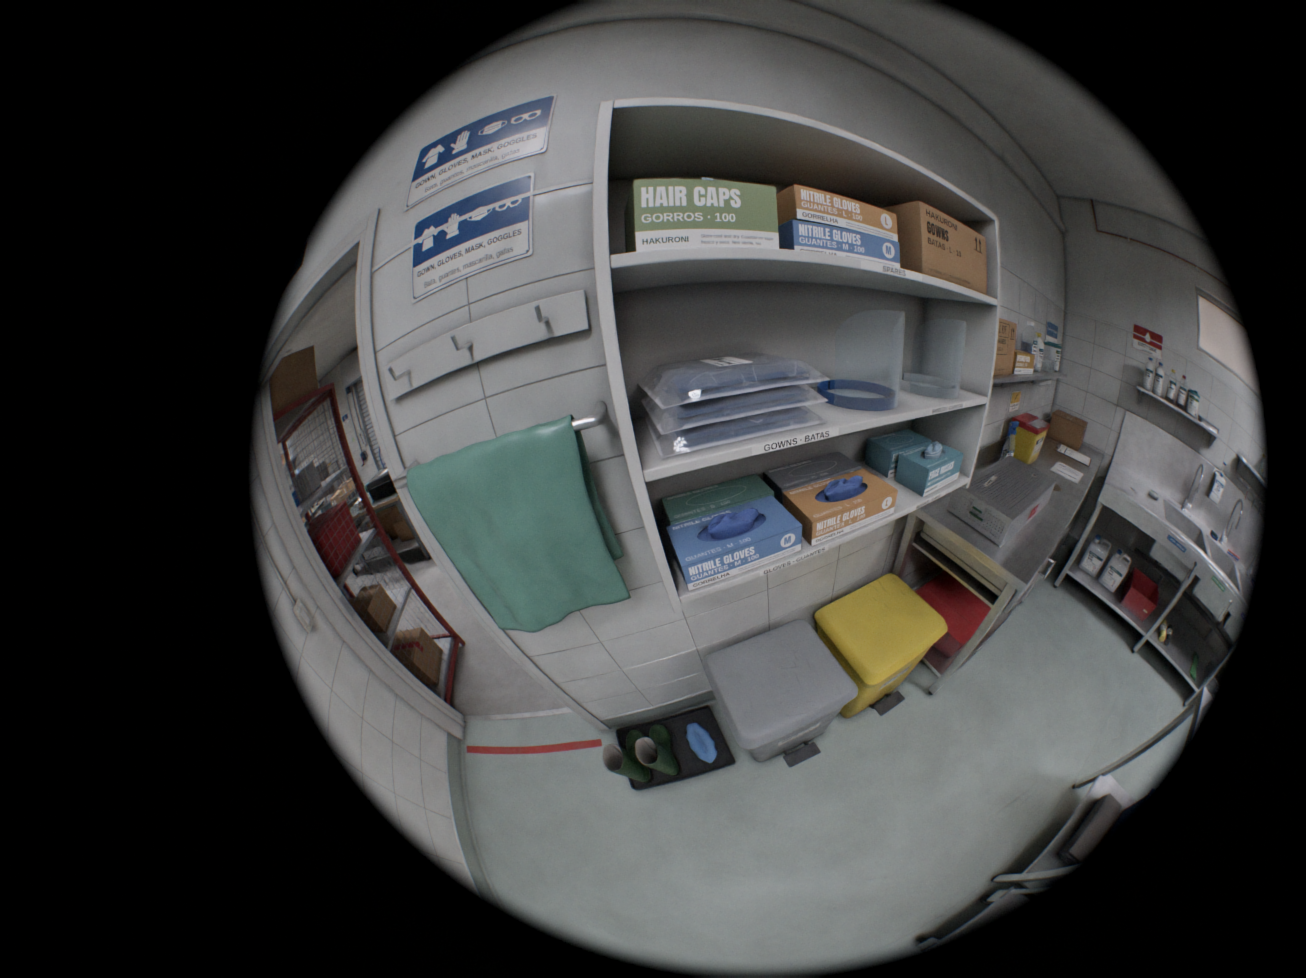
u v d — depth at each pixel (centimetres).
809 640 100.4
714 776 93.3
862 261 40.2
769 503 67.5
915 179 39.0
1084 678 86.6
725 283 57.5
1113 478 114.3
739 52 24.5
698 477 74.6
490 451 41.6
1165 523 66.6
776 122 25.4
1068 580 155.8
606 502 68.0
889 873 38.6
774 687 85.1
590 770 86.8
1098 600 128.4
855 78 35.3
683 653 103.3
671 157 33.9
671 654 100.9
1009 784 58.1
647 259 29.4
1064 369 161.8
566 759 88.6
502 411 49.2
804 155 36.1
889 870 40.2
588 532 55.7
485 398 46.4
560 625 75.6
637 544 76.2
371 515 77.1
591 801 71.6
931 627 97.6
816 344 72.6
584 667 86.6
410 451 39.9
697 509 66.5
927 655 122.5
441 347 35.7
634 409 61.3
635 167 34.9
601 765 90.7
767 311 64.0
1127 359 103.2
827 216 38.9
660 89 27.9
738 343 64.7
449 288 32.7
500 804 49.3
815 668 90.2
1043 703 88.5
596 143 18.7
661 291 53.2
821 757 99.9
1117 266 78.2
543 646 75.8
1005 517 84.0
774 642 100.7
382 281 20.6
